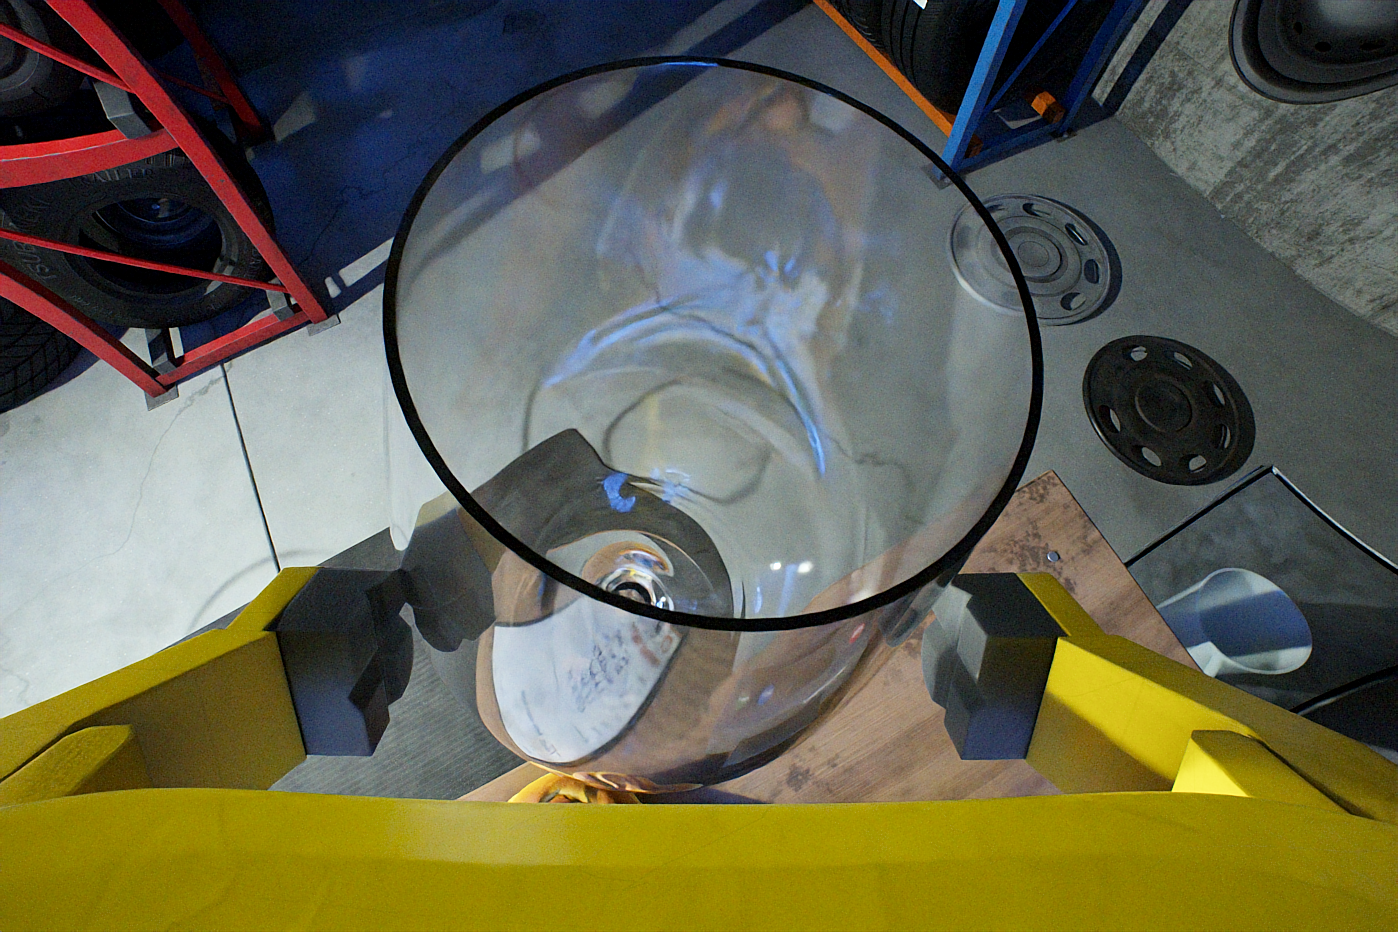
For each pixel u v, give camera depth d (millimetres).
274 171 1971
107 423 1646
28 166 1179
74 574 1494
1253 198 1790
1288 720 65
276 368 1701
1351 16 1378
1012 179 1922
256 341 1700
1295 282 1775
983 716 84
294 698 82
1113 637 79
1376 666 878
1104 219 1865
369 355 1712
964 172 1932
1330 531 947
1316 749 62
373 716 86
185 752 71
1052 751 82
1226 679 868
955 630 91
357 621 82
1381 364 1670
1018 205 1856
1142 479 1557
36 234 1333
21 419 1652
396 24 2230
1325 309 1738
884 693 525
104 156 1202
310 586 88
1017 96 1890
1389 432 1597
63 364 1684
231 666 74
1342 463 1567
